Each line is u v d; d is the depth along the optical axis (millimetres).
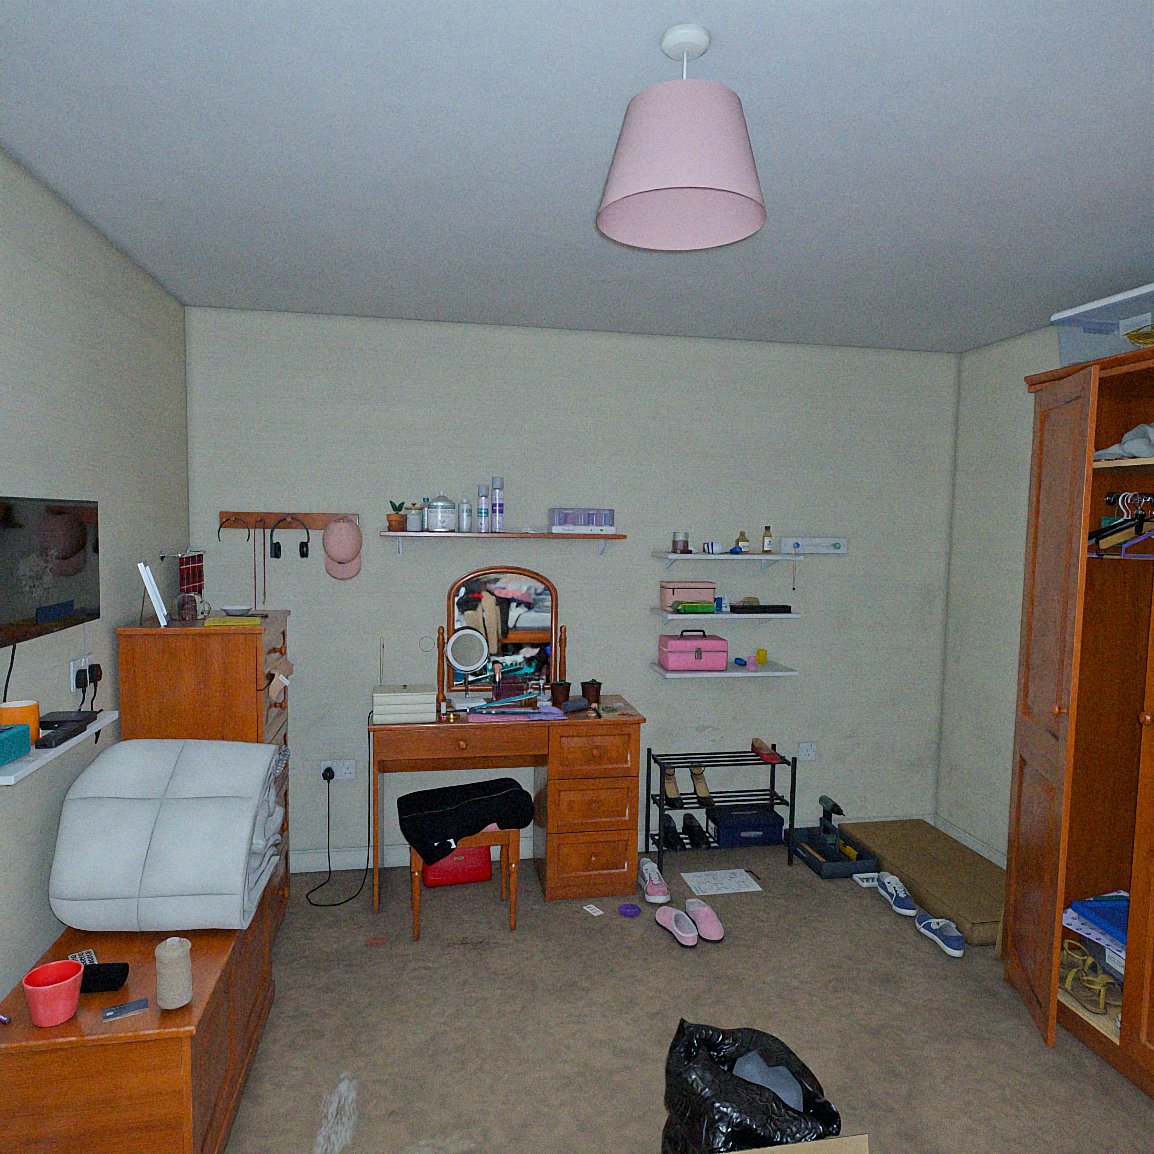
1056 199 2047
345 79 1542
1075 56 1426
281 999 2574
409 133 1755
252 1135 2008
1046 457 2463
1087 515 2157
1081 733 2708
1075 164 1849
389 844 3570
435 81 1544
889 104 1600
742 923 3114
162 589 2980
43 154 1889
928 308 3092
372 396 3403
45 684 2074
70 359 2214
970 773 3805
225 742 2317
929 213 2153
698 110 1295
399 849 3564
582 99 1600
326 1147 1974
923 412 3876
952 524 3941
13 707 1796
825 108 1619
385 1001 2573
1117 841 2770
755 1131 1608
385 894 3302
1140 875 2200
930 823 4049
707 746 3810
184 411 3241
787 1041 2408
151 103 1645
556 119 1682
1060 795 2245
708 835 3832
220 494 3324
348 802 3521
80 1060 1658
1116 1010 2429
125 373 2613
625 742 3259
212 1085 1875
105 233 2416
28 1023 1682
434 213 2213
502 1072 2252
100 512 2418
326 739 3482
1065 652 2246
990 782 3669
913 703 3993
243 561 3361
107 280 2466
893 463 3869
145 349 2796
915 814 4046
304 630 3429
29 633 1850
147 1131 1695
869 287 2832
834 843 3801
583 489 3601
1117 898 2698
